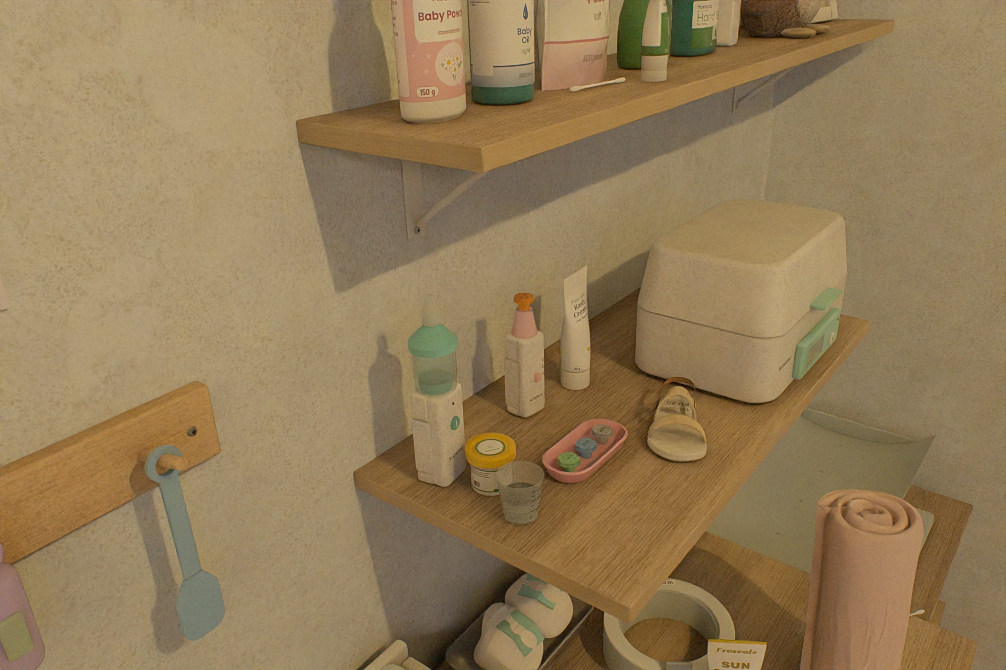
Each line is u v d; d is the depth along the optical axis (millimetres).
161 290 563
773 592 1034
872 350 1448
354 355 729
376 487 748
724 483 730
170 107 537
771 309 804
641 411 848
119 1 496
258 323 635
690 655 946
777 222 919
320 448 723
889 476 1351
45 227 493
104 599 586
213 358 610
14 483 499
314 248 662
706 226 914
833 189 1390
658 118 1086
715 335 838
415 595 896
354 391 740
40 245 493
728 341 831
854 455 1447
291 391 679
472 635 959
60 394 524
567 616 953
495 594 1039
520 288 918
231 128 576
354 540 790
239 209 597
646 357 903
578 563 640
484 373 901
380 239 720
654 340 887
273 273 635
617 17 946
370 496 794
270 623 726
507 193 855
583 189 976
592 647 960
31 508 511
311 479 723
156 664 637
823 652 838
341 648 814
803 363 861
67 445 523
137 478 565
